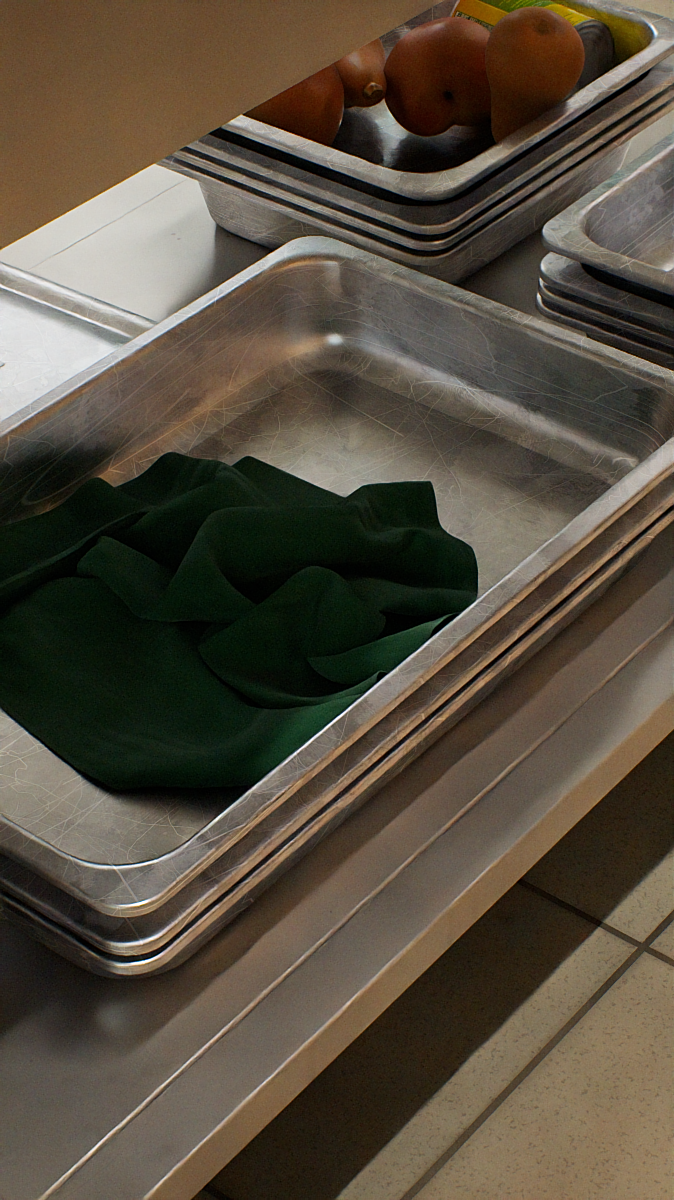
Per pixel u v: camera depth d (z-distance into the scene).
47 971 1.174
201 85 0.861
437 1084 1.375
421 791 1.274
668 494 1.355
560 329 1.448
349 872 1.227
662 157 1.594
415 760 1.294
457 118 1.724
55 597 1.316
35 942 1.190
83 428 1.406
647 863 1.516
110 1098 1.111
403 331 1.508
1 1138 1.094
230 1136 1.108
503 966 1.447
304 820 1.154
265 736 1.209
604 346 1.433
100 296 1.676
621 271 1.482
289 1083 1.137
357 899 1.212
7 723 1.262
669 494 1.355
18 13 0.772
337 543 1.325
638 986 1.434
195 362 1.469
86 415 1.406
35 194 0.812
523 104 1.650
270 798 1.123
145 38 0.827
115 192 1.794
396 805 1.266
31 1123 1.100
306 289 1.524
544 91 1.633
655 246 1.608
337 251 1.521
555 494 1.422
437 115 1.712
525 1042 1.400
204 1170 1.101
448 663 1.237
